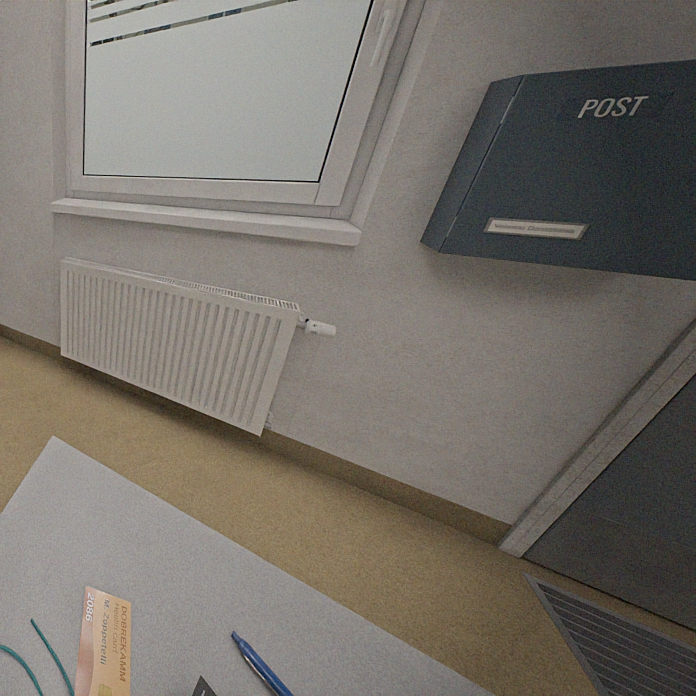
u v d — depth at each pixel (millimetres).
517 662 768
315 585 911
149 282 1282
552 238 677
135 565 368
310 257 1025
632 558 825
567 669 756
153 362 1396
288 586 346
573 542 878
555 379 811
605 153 611
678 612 809
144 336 1381
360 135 944
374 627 316
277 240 1062
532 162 662
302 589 344
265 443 1310
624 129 593
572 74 605
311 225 986
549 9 657
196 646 307
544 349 806
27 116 1475
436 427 978
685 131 561
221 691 282
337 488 1160
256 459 1274
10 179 1659
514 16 683
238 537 1026
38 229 1657
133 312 1379
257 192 1137
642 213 609
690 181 572
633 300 709
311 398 1157
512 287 803
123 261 1426
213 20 1074
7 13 1367
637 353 728
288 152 1070
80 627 322
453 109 768
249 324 1111
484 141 708
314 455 1212
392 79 887
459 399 928
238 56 1066
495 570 931
